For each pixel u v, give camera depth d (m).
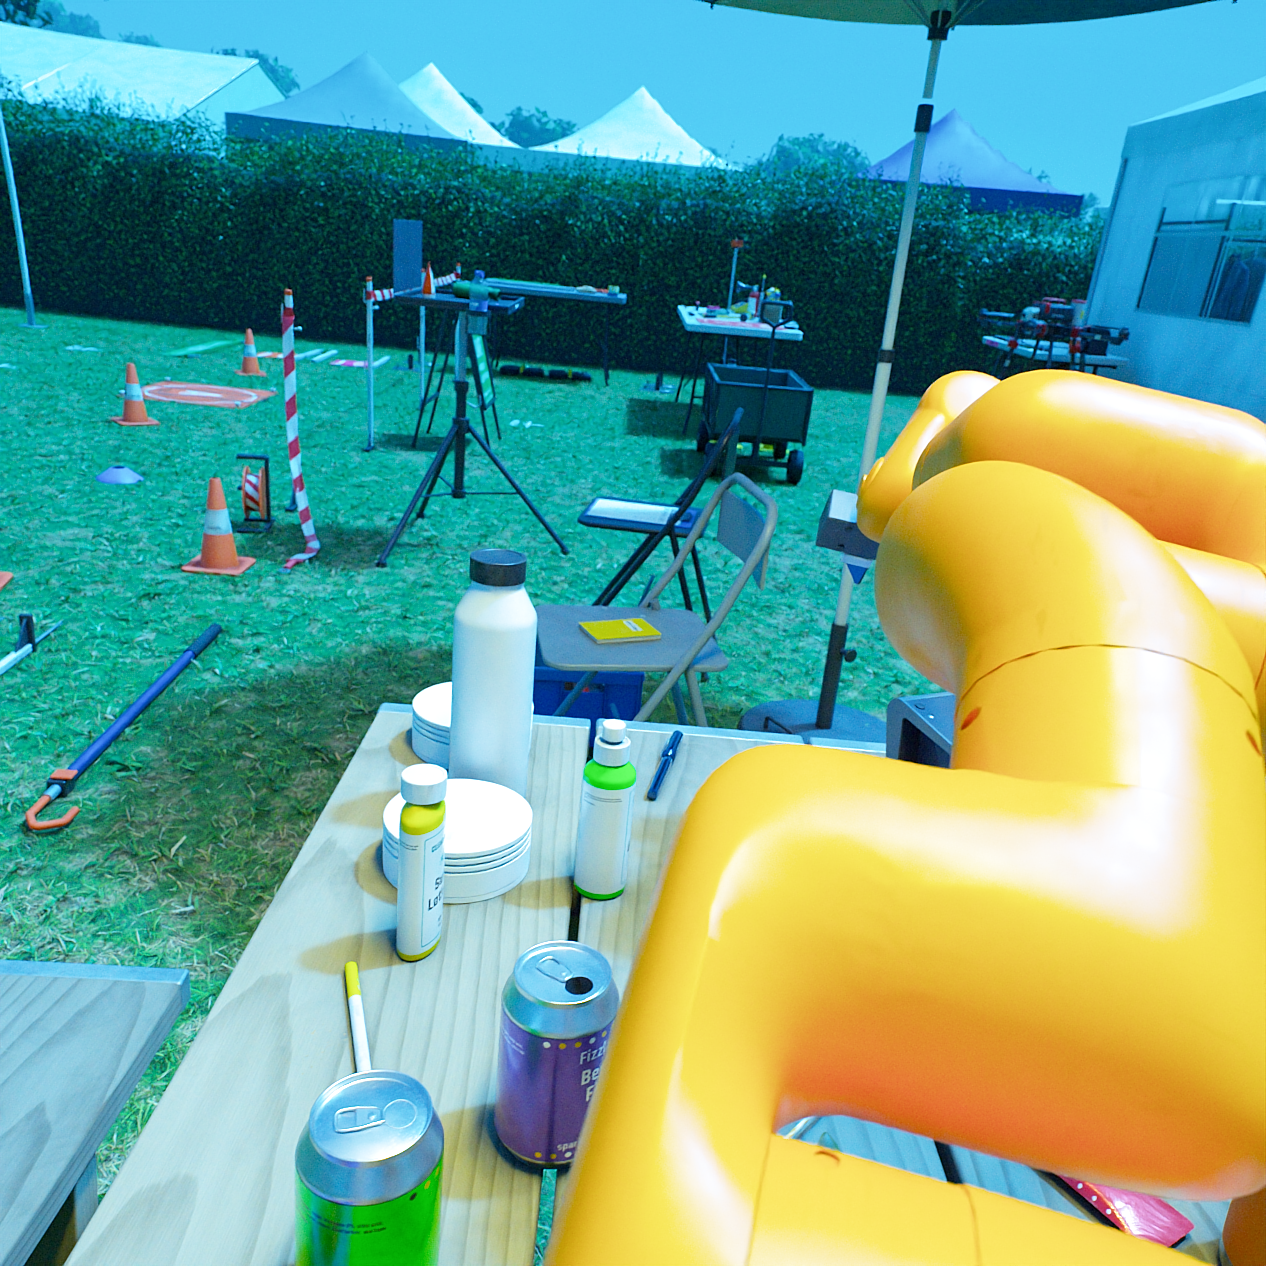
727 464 3.078
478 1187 0.613
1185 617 0.320
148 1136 0.628
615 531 4.877
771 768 0.287
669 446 7.010
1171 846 0.267
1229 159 6.582
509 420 7.377
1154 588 0.327
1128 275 7.697
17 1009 1.126
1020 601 0.340
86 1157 0.998
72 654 3.071
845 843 0.266
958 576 0.369
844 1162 0.237
